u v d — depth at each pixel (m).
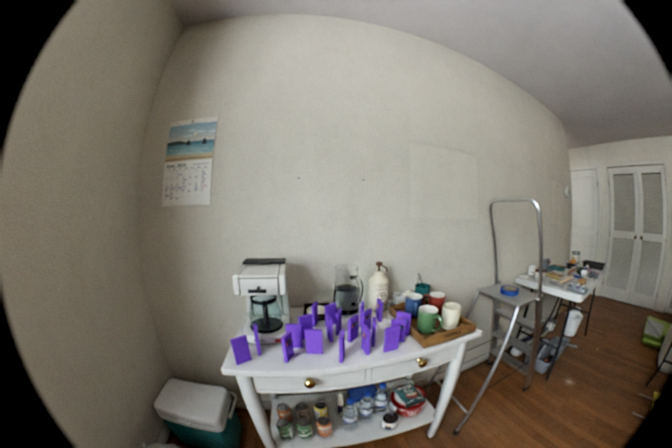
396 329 0.600
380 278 0.905
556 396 0.623
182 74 0.724
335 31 0.901
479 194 1.163
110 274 0.500
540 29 0.551
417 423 0.692
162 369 0.702
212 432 0.495
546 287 0.990
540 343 1.179
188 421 0.468
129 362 0.469
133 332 0.572
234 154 0.844
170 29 0.555
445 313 0.690
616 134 1.078
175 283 0.799
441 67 1.067
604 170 1.569
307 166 0.924
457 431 0.683
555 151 1.449
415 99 1.031
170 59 0.683
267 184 0.889
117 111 0.451
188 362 0.813
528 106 1.314
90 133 0.327
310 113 0.911
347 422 0.680
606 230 1.608
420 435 0.735
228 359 0.494
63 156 0.212
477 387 1.025
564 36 0.473
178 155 0.768
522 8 0.470
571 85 0.893
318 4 0.771
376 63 0.968
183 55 0.704
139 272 0.718
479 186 1.160
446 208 1.105
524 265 1.337
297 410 0.704
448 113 1.086
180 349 0.802
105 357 0.332
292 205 0.920
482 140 1.158
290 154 0.903
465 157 1.125
